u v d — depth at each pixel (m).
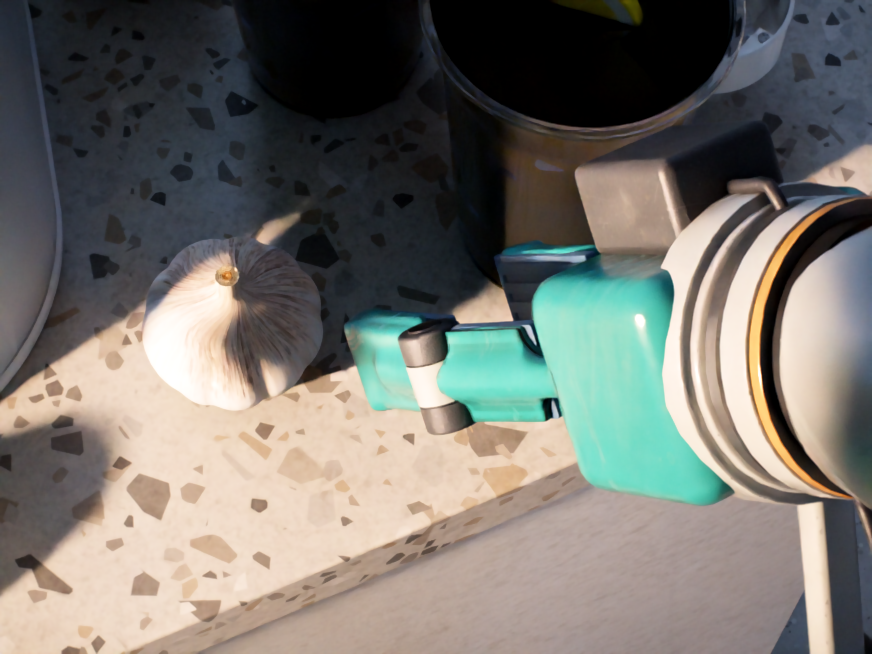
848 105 0.791
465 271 0.756
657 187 0.462
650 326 0.451
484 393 0.520
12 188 0.672
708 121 0.786
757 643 1.156
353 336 0.572
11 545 0.707
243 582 0.704
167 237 0.759
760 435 0.437
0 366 0.723
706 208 0.463
